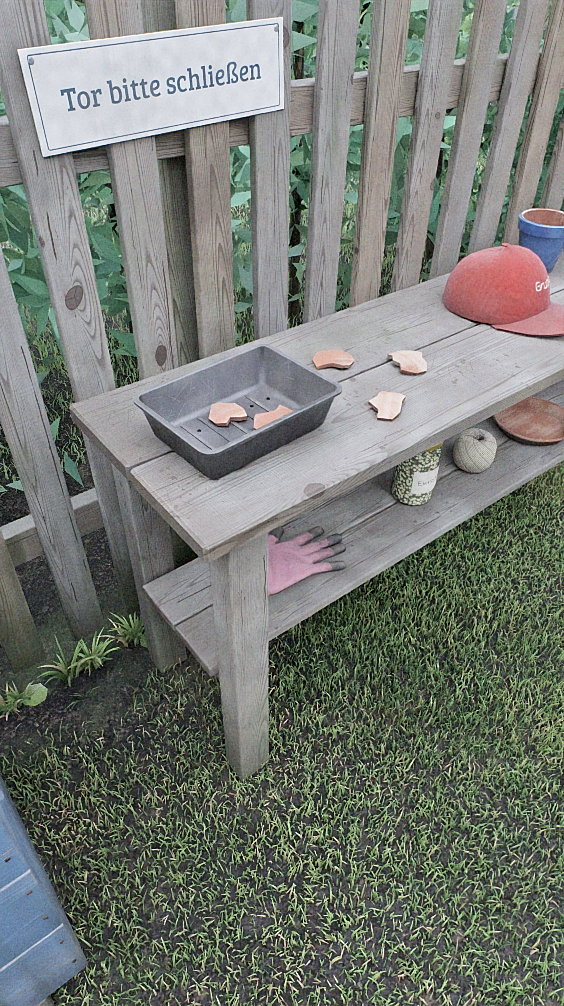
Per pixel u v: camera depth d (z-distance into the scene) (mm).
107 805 1130
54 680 1319
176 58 845
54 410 1995
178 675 1330
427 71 1107
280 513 780
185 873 1034
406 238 1289
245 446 801
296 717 1259
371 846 1084
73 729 1238
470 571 1547
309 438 884
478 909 1016
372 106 1075
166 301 1032
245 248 3004
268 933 974
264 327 1186
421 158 1201
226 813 1122
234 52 886
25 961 792
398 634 1409
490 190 1366
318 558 1161
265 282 1132
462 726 1249
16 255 1480
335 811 1126
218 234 1025
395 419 920
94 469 1121
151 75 837
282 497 793
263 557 834
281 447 868
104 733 1233
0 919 706
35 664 1346
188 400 901
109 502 1179
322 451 863
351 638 1396
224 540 742
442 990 920
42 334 2346
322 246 1168
